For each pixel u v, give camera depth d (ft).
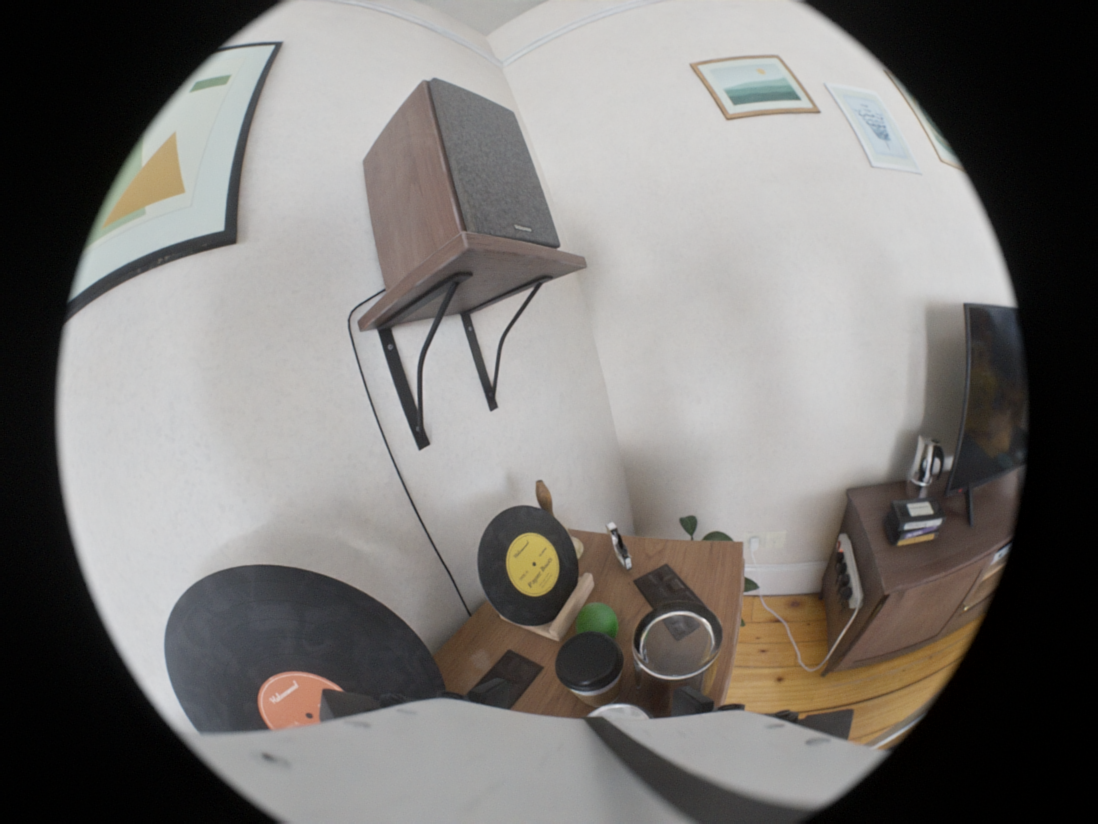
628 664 0.854
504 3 1.112
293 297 0.832
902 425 1.418
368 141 0.992
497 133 0.837
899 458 1.487
